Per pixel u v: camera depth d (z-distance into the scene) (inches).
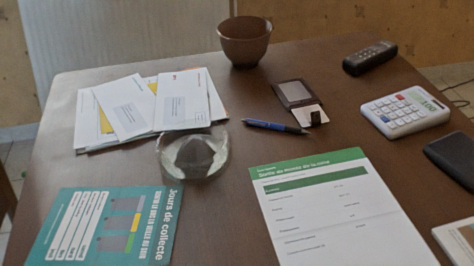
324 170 29.09
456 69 106.10
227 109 35.56
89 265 23.59
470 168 27.64
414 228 24.91
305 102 35.40
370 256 23.46
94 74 41.05
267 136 32.43
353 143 31.43
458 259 22.72
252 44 38.66
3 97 87.17
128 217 26.30
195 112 34.44
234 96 37.16
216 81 39.32
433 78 105.81
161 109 34.84
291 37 94.38
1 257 66.70
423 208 26.17
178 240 24.80
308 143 31.60
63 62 83.50
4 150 88.73
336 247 24.02
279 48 44.32
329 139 31.90
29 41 80.44
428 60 103.79
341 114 34.44
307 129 32.98
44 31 80.39
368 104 34.37
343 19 95.11
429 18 99.22
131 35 83.73
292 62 41.79
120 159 30.81
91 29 81.99
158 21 83.82
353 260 23.29
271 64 41.61
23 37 83.28
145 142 32.32
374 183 27.96
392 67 40.29
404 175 28.55
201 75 39.44
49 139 32.99
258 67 41.21
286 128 32.60
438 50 103.21
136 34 83.95
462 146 29.45
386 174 28.69
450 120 33.31
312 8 92.65
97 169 30.02
